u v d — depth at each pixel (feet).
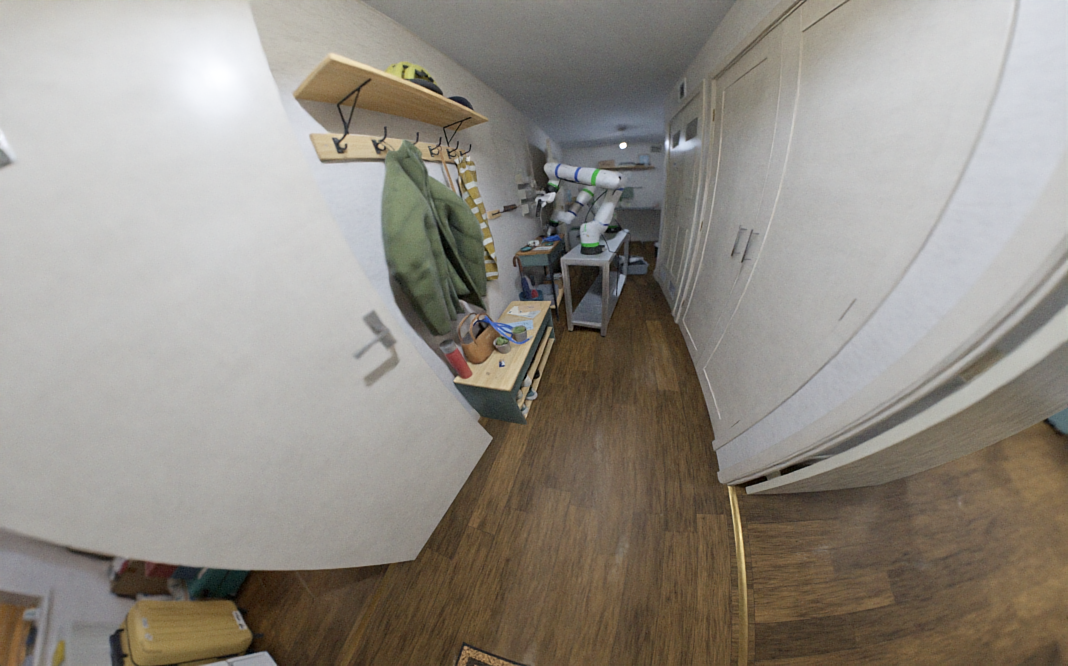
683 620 1.181
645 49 1.978
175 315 0.492
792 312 1.783
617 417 4.007
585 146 10.793
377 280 2.165
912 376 0.529
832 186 0.982
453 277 2.813
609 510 2.643
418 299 2.222
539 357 4.923
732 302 3.094
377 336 1.579
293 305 1.091
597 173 3.501
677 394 4.147
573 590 1.771
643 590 1.618
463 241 2.782
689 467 2.904
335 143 1.242
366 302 1.605
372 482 1.730
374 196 1.880
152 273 0.365
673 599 1.431
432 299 2.349
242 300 0.801
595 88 3.688
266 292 0.921
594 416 4.120
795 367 1.685
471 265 3.087
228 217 0.619
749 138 1.811
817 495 1.794
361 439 1.654
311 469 1.208
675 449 3.225
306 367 1.220
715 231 3.485
